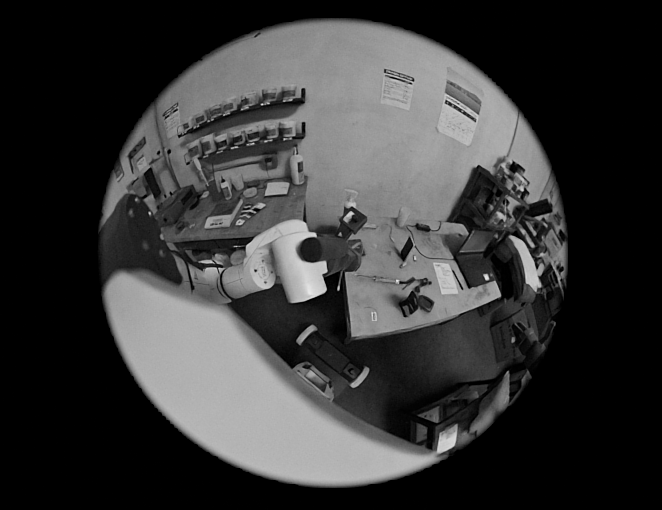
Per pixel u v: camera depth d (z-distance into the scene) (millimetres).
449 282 763
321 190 1219
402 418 722
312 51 355
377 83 553
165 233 698
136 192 523
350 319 642
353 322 633
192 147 625
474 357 979
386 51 327
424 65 351
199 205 884
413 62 357
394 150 949
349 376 869
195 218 788
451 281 767
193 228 728
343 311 1388
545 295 1110
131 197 50
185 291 59
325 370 924
